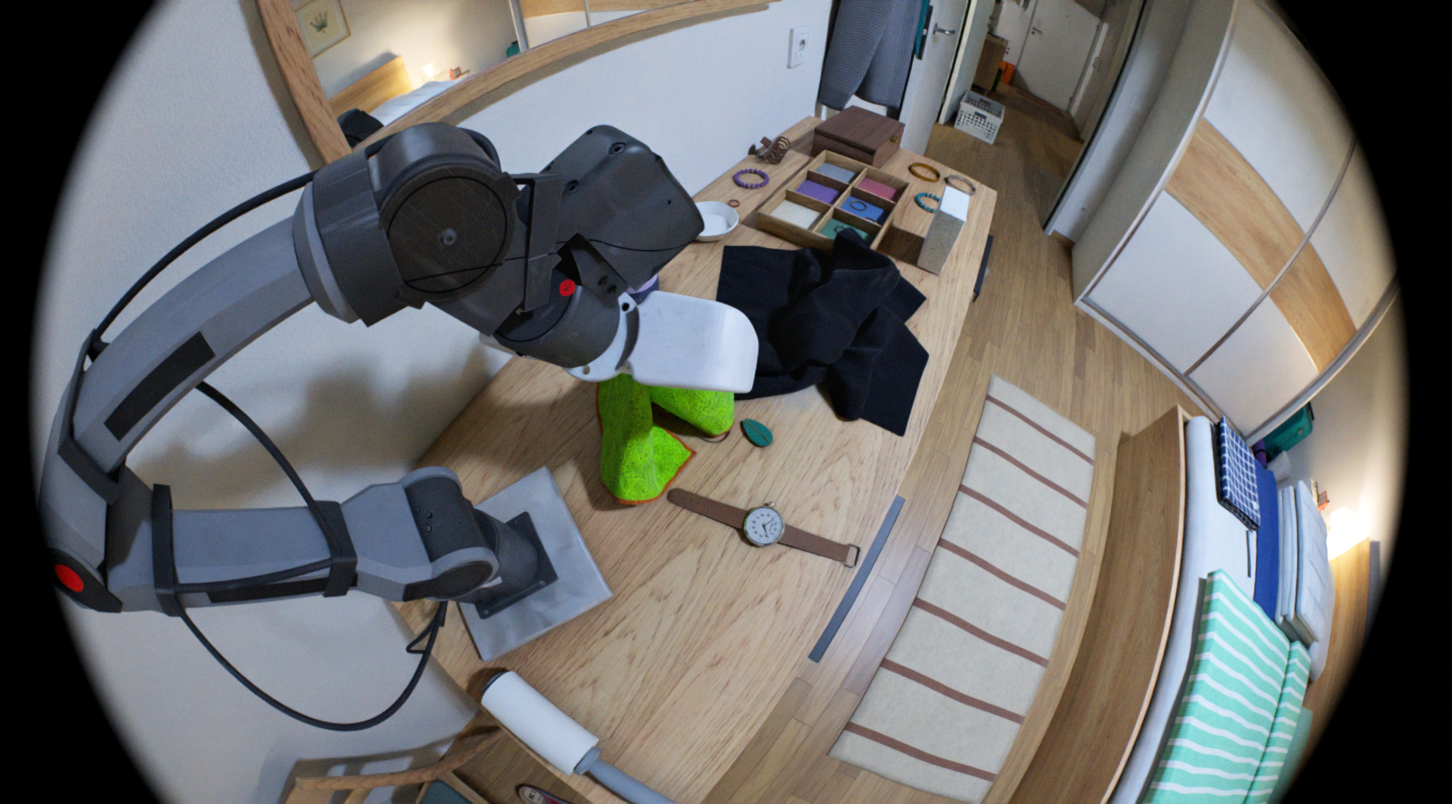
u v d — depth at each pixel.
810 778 0.846
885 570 1.152
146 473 0.102
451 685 0.700
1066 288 1.789
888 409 0.462
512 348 0.178
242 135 0.114
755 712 0.311
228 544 0.110
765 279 0.562
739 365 0.250
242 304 0.071
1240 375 1.091
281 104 0.130
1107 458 1.293
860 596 1.117
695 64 0.481
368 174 0.087
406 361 0.364
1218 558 0.578
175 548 0.075
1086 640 0.928
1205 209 0.850
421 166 0.093
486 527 0.296
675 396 0.393
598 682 0.324
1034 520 1.191
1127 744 0.466
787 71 0.679
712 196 0.667
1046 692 0.887
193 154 0.081
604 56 0.361
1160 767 0.318
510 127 0.329
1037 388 1.466
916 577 1.134
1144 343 1.526
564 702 0.311
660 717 0.309
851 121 0.712
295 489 0.277
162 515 0.072
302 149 0.168
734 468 0.431
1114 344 1.603
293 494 0.276
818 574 0.376
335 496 0.330
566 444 0.444
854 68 0.734
